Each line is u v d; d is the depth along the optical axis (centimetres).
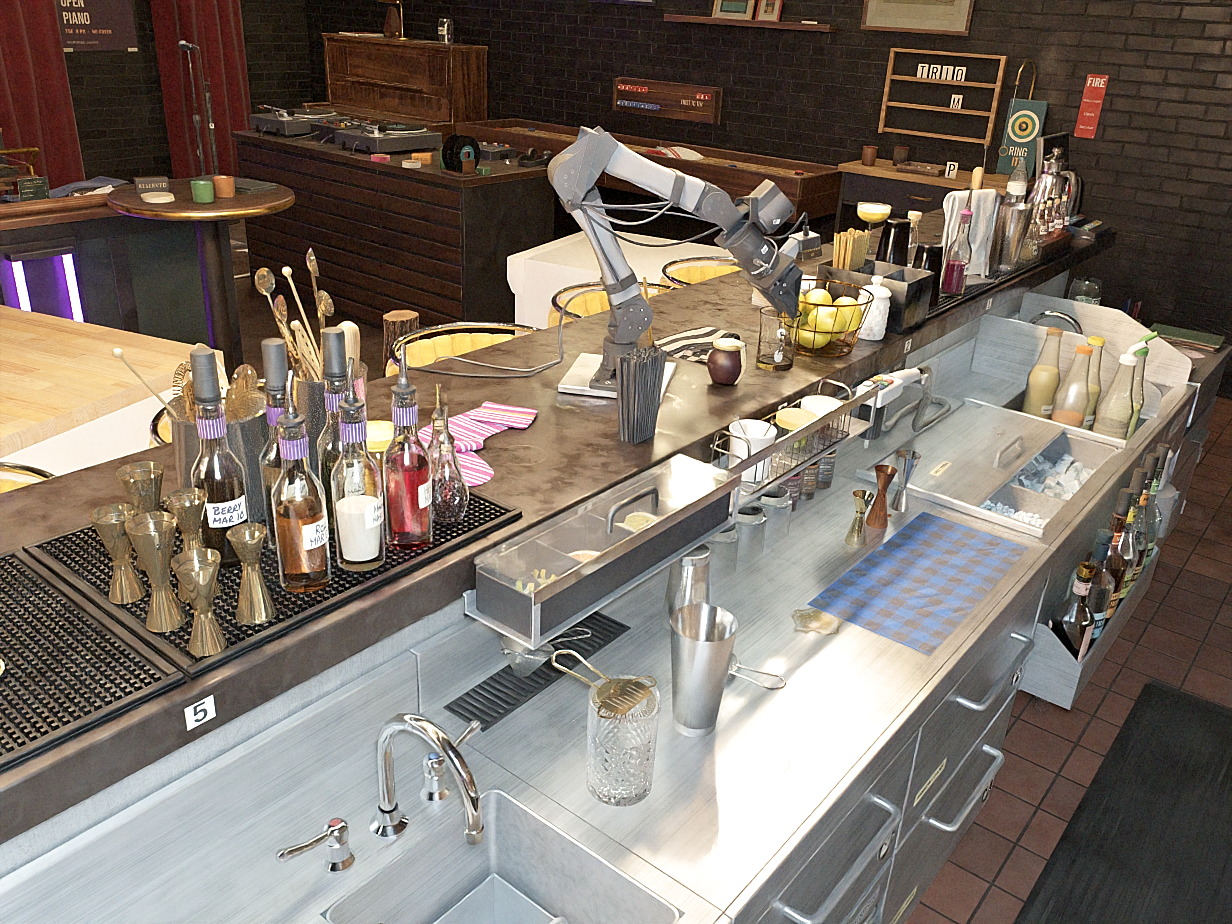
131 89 776.8
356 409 113.0
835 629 168.0
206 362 110.2
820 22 588.2
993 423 250.7
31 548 121.3
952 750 178.8
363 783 130.7
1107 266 530.1
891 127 577.7
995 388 279.6
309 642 110.0
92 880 109.1
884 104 574.2
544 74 727.2
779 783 134.3
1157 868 226.6
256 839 121.5
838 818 135.2
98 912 110.9
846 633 167.1
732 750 139.8
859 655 161.6
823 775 136.1
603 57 690.8
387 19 788.0
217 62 803.2
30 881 103.3
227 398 122.4
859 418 198.7
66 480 139.8
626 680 129.9
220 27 800.5
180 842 116.9
